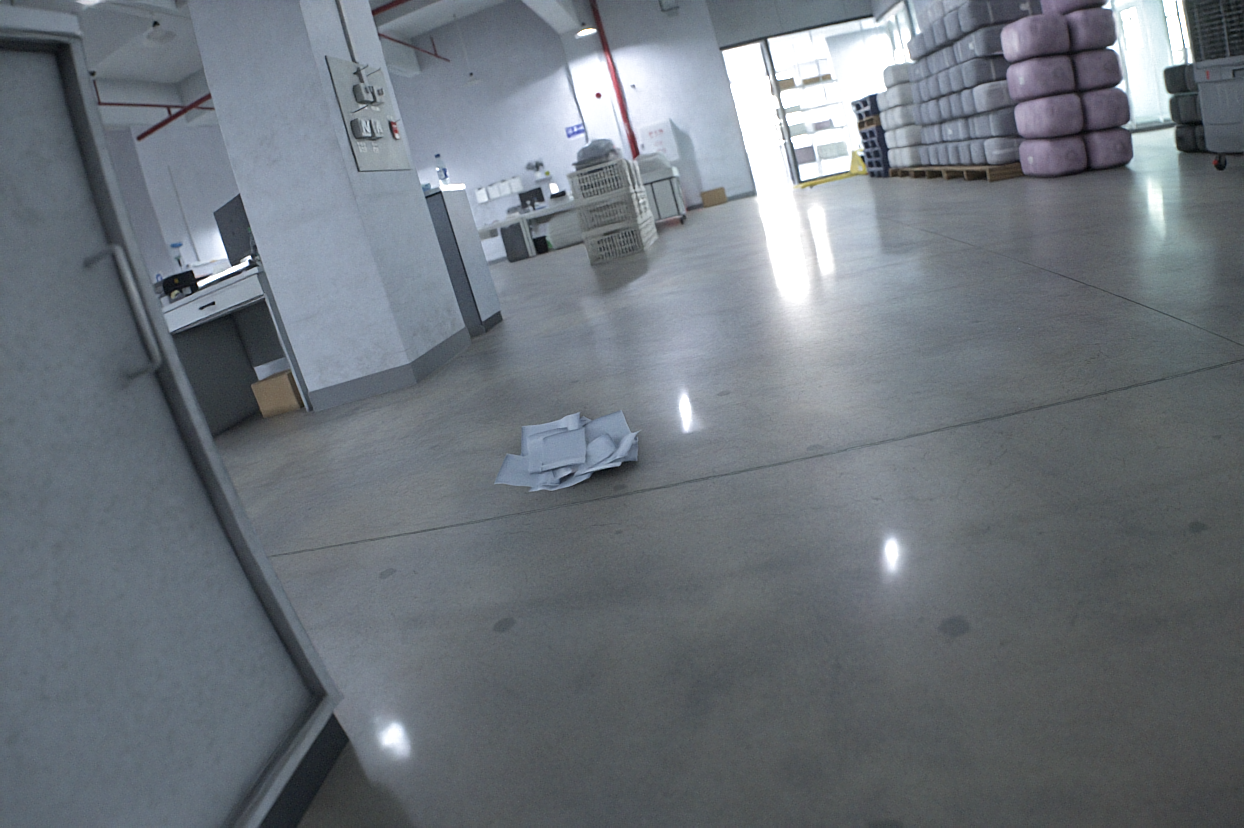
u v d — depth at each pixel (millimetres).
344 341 2995
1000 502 897
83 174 536
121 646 504
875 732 600
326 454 2252
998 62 4879
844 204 5951
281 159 2719
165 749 517
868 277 2585
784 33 10948
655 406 1752
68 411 498
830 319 2115
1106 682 548
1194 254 1749
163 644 551
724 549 1007
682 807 583
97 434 526
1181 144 4449
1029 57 4196
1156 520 734
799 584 870
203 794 542
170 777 512
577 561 1094
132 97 8313
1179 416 938
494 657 895
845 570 868
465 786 673
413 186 3335
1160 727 477
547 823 602
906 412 1284
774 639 780
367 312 2930
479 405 2287
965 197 4412
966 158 5722
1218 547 644
